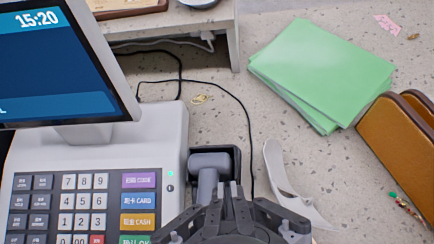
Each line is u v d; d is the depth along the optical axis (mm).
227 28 476
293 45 577
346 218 455
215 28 476
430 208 410
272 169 475
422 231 431
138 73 657
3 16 267
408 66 556
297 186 489
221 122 566
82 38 284
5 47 297
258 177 506
